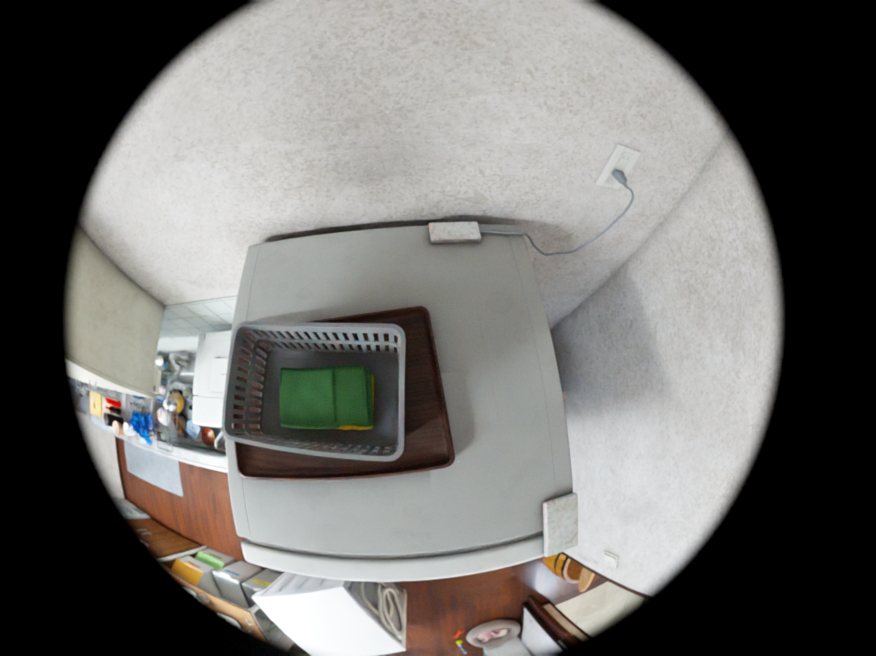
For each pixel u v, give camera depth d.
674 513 0.452
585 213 0.592
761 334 0.265
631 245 0.718
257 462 0.381
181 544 1.170
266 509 0.355
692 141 0.312
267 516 0.350
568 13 0.164
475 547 0.360
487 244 0.560
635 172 0.449
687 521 0.375
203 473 1.723
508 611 1.367
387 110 0.350
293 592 0.848
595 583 1.399
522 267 0.543
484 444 0.418
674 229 0.556
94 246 0.355
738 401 0.328
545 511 0.362
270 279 0.515
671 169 0.412
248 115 0.299
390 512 0.372
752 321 0.300
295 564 0.319
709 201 0.393
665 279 0.627
